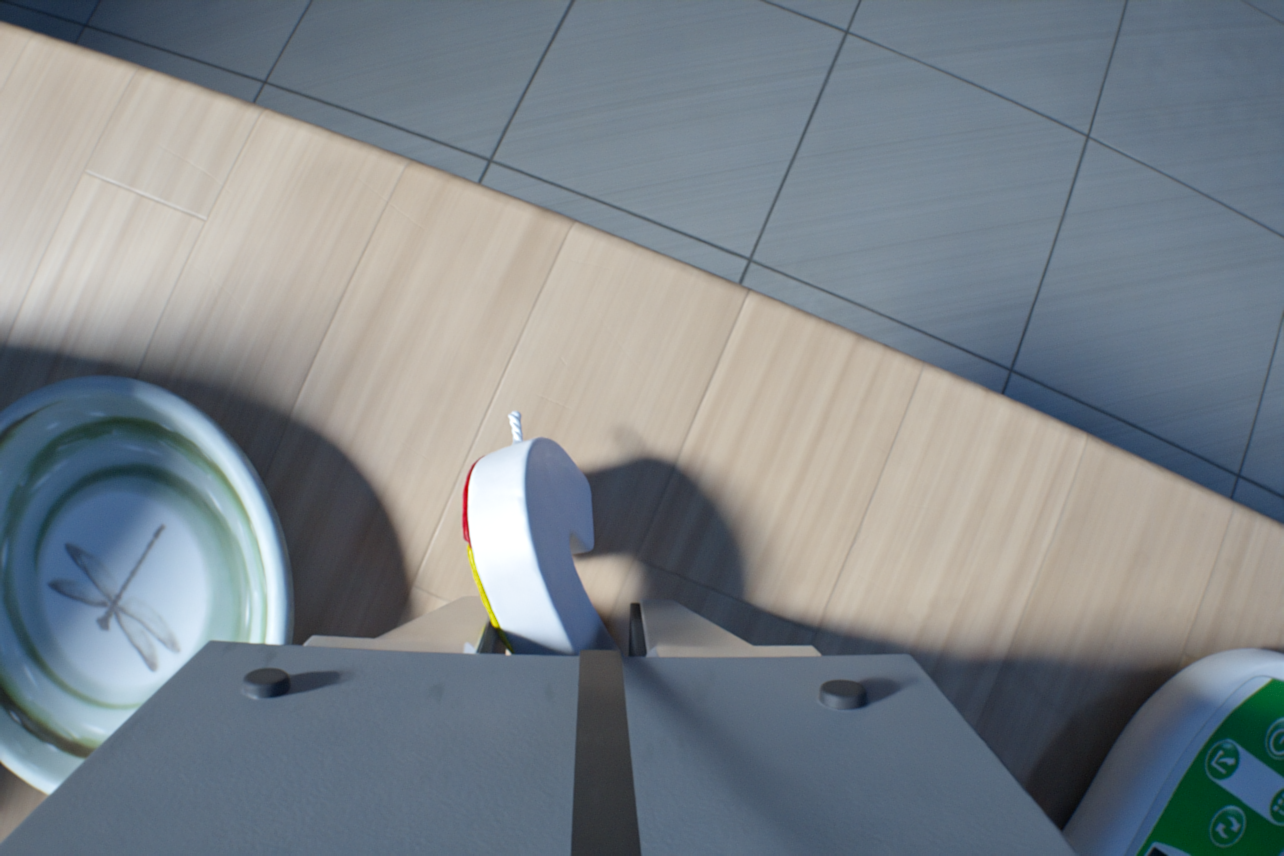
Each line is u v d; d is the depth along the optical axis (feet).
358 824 0.270
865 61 3.629
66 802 0.259
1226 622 0.646
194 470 0.634
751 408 0.668
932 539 0.657
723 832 0.277
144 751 0.300
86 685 0.629
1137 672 0.644
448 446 0.670
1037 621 0.650
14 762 0.577
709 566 0.659
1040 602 0.651
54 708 0.620
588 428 0.669
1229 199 3.547
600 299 0.678
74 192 0.697
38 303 0.689
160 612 0.635
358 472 0.670
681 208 3.582
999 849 0.264
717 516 0.662
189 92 0.703
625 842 0.240
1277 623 0.644
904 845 0.269
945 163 3.581
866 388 0.668
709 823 0.283
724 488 0.664
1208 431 3.457
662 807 0.292
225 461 0.596
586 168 3.606
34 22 3.749
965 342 3.511
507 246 0.683
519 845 0.266
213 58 3.695
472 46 3.667
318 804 0.279
